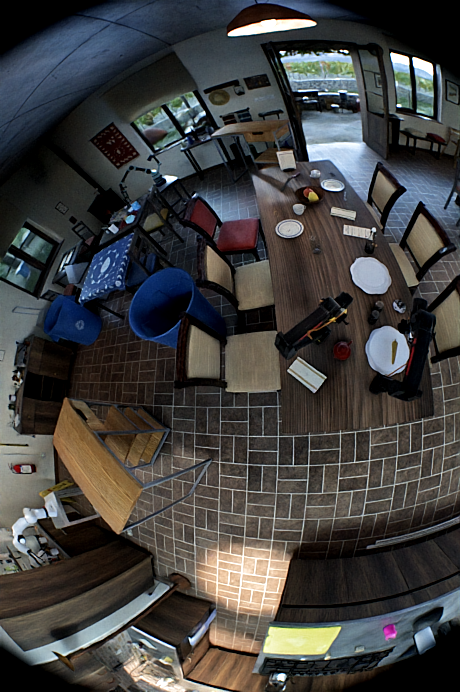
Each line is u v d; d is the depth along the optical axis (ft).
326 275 3.607
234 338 5.075
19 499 6.014
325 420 2.992
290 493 4.789
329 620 1.145
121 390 8.204
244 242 5.782
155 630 2.183
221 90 5.097
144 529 6.040
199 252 4.326
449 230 4.092
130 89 4.400
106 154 8.510
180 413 6.837
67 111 4.074
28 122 2.191
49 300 9.415
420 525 2.627
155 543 5.691
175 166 10.398
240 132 5.722
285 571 3.839
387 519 3.289
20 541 2.754
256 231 5.774
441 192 4.261
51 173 8.443
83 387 9.408
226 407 6.281
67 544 4.441
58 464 9.070
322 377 3.163
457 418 3.169
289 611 1.740
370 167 6.250
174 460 6.440
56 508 4.699
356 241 3.490
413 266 4.788
